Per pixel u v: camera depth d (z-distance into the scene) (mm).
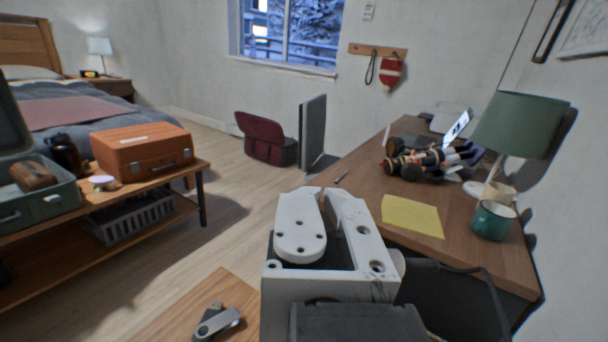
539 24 1592
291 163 2695
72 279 1253
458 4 1758
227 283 323
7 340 991
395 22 1988
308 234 76
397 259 88
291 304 64
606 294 405
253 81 2910
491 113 808
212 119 3492
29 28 2407
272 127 2337
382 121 2306
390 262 74
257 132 2491
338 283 67
